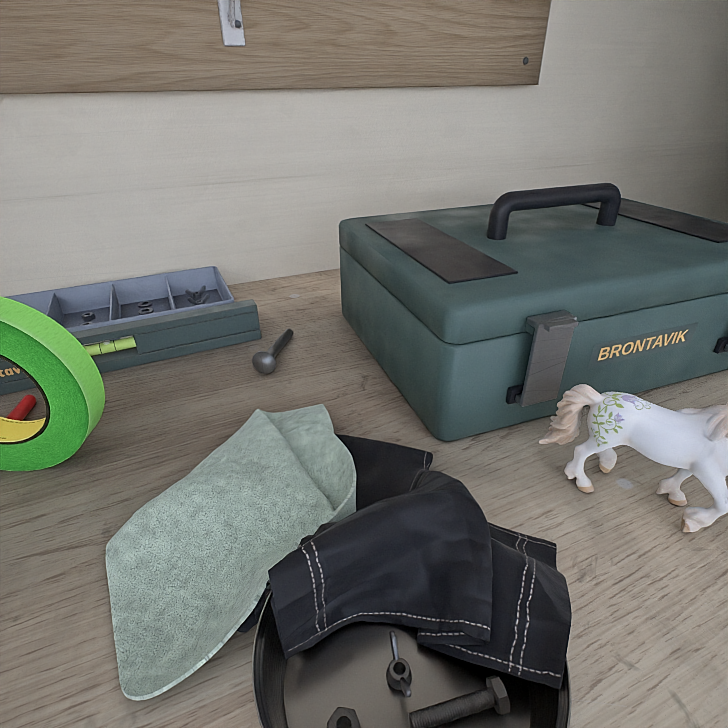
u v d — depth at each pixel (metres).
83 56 0.476
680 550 0.275
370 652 0.216
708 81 0.822
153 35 0.489
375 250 0.412
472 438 0.364
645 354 0.385
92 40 0.472
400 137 0.657
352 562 0.212
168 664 0.217
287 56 0.544
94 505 0.311
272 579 0.194
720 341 0.408
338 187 0.657
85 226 0.561
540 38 0.651
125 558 0.263
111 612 0.243
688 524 0.280
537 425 0.377
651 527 0.289
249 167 0.600
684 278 0.356
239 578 0.255
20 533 0.292
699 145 0.887
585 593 0.252
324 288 0.640
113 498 0.316
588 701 0.208
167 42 0.496
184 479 0.294
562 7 0.659
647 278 0.345
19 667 0.224
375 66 0.586
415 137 0.666
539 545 0.276
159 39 0.492
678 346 0.395
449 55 0.615
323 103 0.598
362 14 0.554
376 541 0.215
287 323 0.547
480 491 0.317
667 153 0.865
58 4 0.451
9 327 0.281
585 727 0.200
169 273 0.602
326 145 0.624
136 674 0.216
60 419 0.317
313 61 0.557
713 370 0.432
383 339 0.430
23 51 0.457
